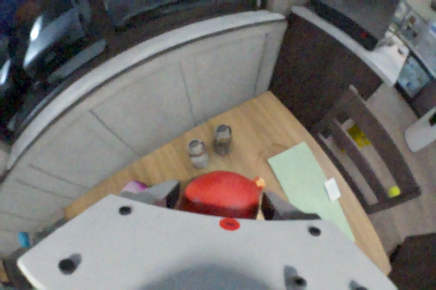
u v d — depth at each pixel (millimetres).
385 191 345
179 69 669
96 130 617
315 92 873
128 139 822
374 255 251
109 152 795
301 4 650
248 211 118
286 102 1173
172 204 116
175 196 124
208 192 118
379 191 365
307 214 89
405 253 547
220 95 1008
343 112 752
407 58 1191
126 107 652
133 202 71
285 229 65
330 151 515
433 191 897
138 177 360
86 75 445
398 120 1391
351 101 375
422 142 968
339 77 667
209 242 54
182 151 391
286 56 916
